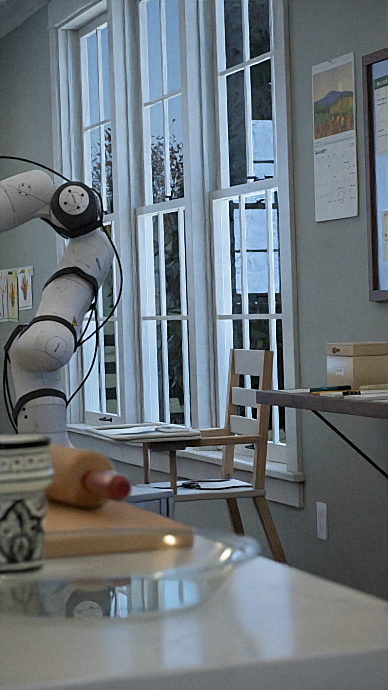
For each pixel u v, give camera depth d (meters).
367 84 4.667
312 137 5.089
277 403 4.447
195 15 6.120
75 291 3.696
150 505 3.678
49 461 1.428
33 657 1.072
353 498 4.908
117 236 7.010
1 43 8.922
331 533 5.068
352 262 4.852
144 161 6.973
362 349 4.463
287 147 5.233
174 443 4.885
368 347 4.469
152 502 3.682
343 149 4.867
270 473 5.400
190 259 6.152
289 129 5.234
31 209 3.747
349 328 4.889
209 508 6.095
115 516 1.639
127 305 6.999
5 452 1.396
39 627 1.174
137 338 7.003
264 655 1.056
